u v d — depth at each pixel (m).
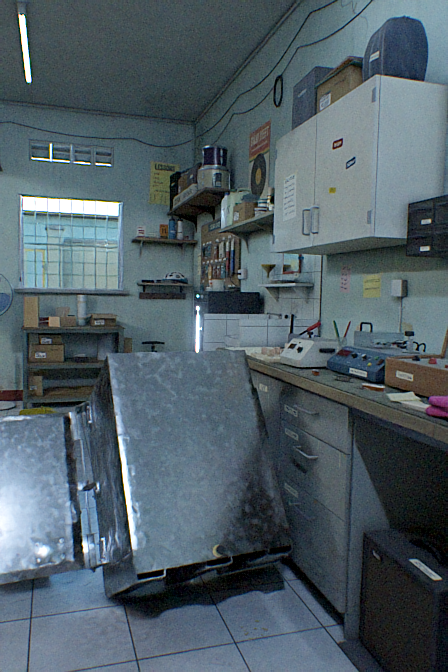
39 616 1.845
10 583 2.049
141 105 5.261
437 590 1.362
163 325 5.816
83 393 5.227
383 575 1.599
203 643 1.719
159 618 1.846
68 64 4.345
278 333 3.024
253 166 4.102
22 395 5.455
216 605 1.930
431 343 2.191
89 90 4.896
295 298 3.394
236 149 4.479
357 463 1.705
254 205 3.727
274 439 2.252
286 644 1.721
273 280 3.481
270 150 3.786
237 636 1.757
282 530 1.792
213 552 1.678
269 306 3.796
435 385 1.490
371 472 1.722
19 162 5.278
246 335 2.970
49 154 5.361
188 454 1.804
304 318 3.271
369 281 2.613
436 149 2.098
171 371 1.927
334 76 2.389
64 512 2.017
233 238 4.493
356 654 1.672
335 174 2.286
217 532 1.716
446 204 1.840
